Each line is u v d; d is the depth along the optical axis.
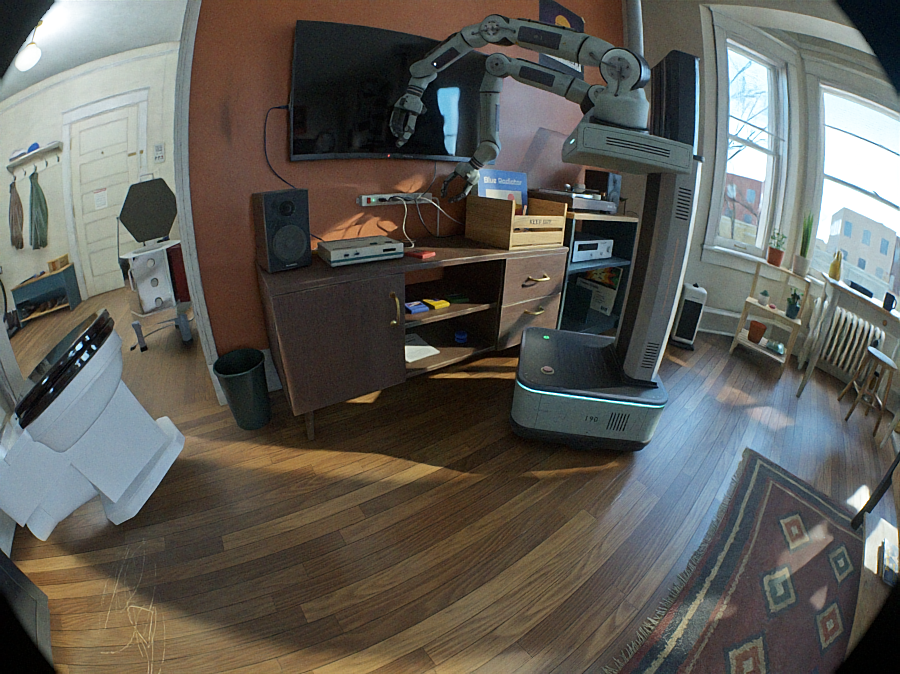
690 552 0.724
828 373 1.613
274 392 1.405
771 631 0.391
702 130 1.654
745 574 0.592
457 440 1.214
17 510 0.326
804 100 1.215
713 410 1.341
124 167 2.346
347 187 1.297
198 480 0.909
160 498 0.800
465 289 1.574
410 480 1.036
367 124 1.165
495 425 1.295
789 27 0.811
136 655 0.333
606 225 2.050
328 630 0.575
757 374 1.636
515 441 1.214
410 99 1.054
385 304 1.100
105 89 1.761
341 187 1.283
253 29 0.797
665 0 1.371
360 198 1.329
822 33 0.594
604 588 0.679
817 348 1.230
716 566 0.651
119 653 0.308
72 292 2.228
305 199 0.970
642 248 1.044
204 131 0.885
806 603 0.400
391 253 1.122
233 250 1.128
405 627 0.608
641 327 1.023
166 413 1.177
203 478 0.922
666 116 0.778
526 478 1.053
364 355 1.125
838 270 1.174
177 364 1.534
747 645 0.393
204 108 0.846
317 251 1.215
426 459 1.124
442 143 1.376
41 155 1.498
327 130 1.091
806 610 0.380
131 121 2.167
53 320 1.975
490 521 0.902
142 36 1.597
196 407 1.246
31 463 0.405
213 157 0.947
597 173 1.859
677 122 0.736
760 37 1.115
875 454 0.781
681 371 1.676
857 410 1.152
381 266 1.066
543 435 1.139
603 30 1.678
